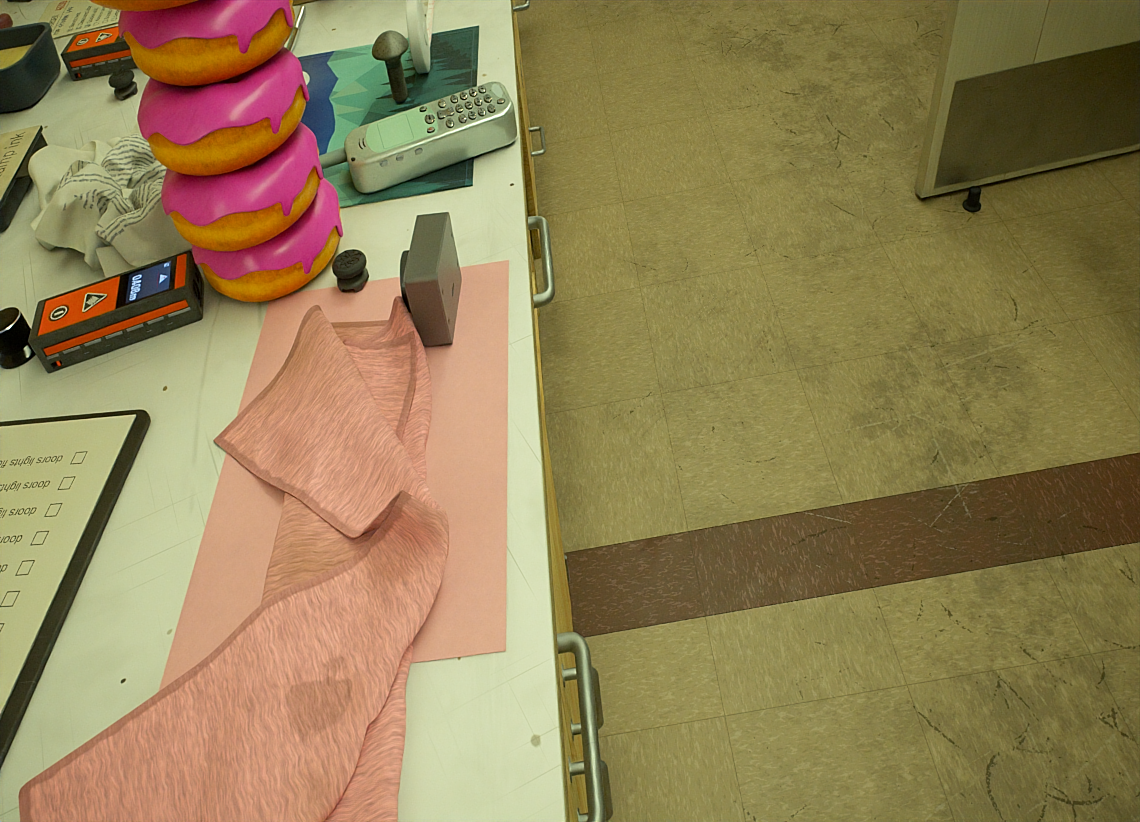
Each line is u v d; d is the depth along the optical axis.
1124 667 1.264
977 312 1.764
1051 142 1.965
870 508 1.496
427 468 0.431
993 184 2.024
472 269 0.530
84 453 0.465
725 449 1.622
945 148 1.931
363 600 0.379
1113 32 1.821
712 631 1.387
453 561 0.393
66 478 0.455
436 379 0.471
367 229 0.574
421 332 0.480
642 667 1.363
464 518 0.408
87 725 0.365
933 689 1.280
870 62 2.451
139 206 0.587
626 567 1.485
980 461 1.529
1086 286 1.771
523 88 1.916
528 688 0.349
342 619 0.374
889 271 1.878
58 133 0.727
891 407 1.634
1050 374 1.635
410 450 0.433
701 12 2.789
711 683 1.331
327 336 0.481
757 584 1.431
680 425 1.675
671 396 1.727
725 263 1.968
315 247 0.526
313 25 0.800
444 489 0.421
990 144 1.943
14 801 0.347
